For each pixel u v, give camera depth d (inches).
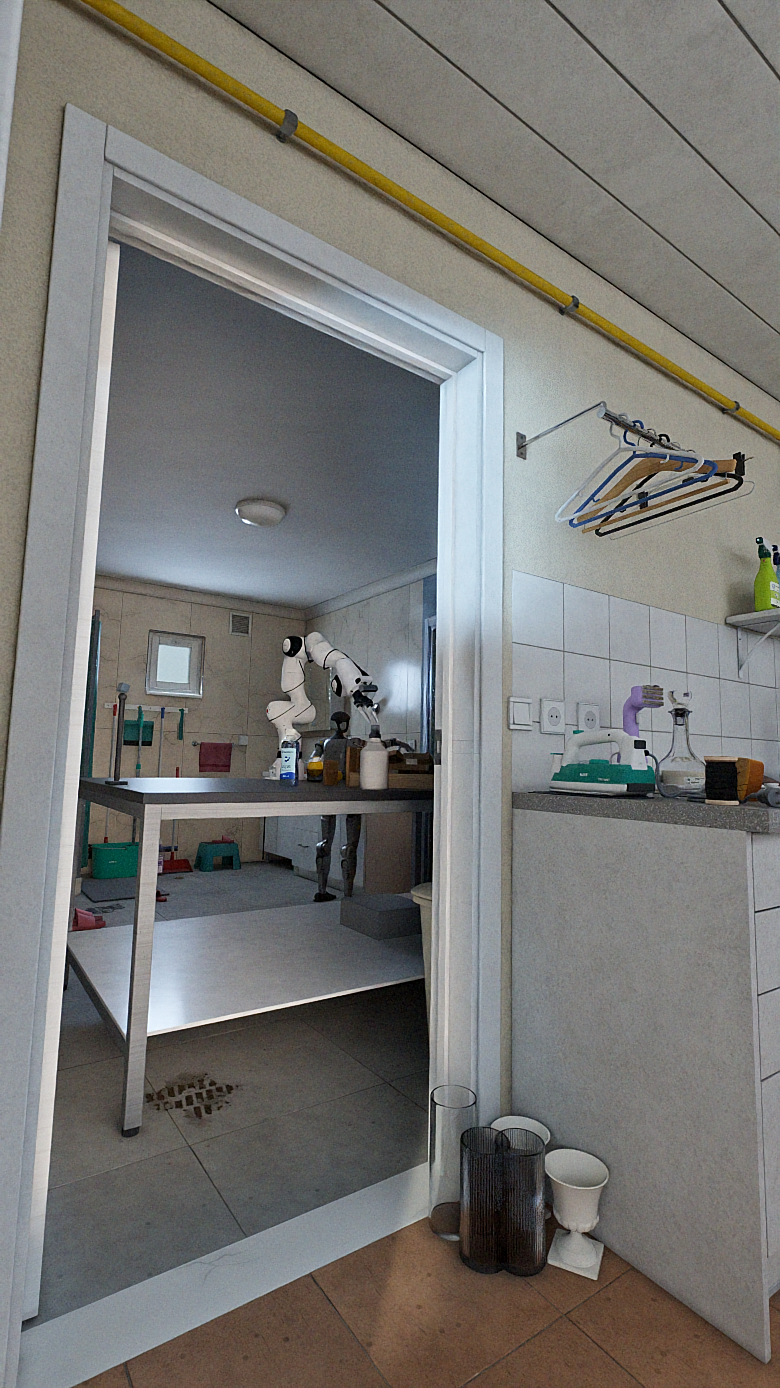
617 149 63.46
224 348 95.58
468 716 62.81
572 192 68.33
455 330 64.17
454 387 68.52
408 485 141.24
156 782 96.25
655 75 56.61
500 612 64.68
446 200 65.60
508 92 58.33
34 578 41.04
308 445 124.37
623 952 52.57
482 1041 59.02
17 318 42.12
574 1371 40.92
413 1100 73.40
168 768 227.57
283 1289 46.75
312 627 258.68
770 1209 43.43
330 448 125.36
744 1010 44.53
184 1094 73.56
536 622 68.36
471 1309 45.41
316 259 55.31
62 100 44.82
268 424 116.93
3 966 38.48
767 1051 44.79
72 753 47.59
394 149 62.10
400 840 187.35
